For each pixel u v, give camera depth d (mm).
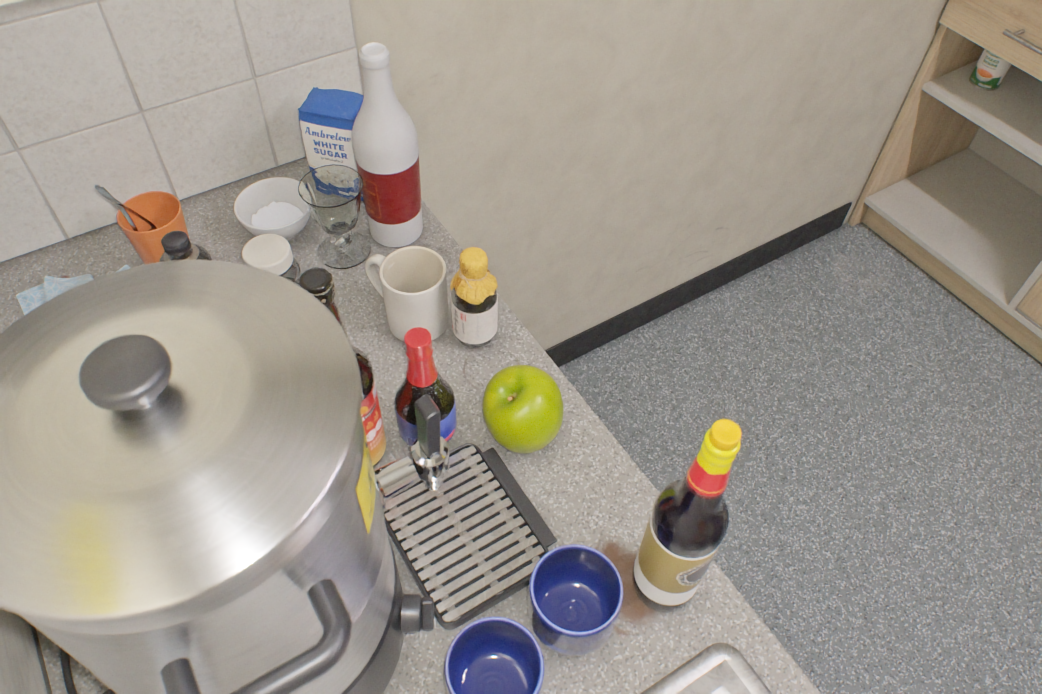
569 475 899
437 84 1285
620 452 919
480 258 910
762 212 2158
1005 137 1973
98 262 1093
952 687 1637
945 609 1737
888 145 2250
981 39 1887
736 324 2230
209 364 483
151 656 464
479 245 1616
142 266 552
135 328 499
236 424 457
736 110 1773
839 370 2136
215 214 1155
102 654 463
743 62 1669
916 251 2363
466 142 1405
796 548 1820
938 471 1950
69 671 756
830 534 1842
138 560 415
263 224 1112
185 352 488
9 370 486
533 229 1675
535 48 1342
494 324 988
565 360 2122
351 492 504
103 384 436
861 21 1796
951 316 2261
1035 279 2034
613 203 1764
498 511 851
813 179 2185
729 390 2090
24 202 1048
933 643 1692
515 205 1591
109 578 411
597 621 789
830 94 1936
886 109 2136
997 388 2107
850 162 2234
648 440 1992
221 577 416
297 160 1233
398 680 760
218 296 524
